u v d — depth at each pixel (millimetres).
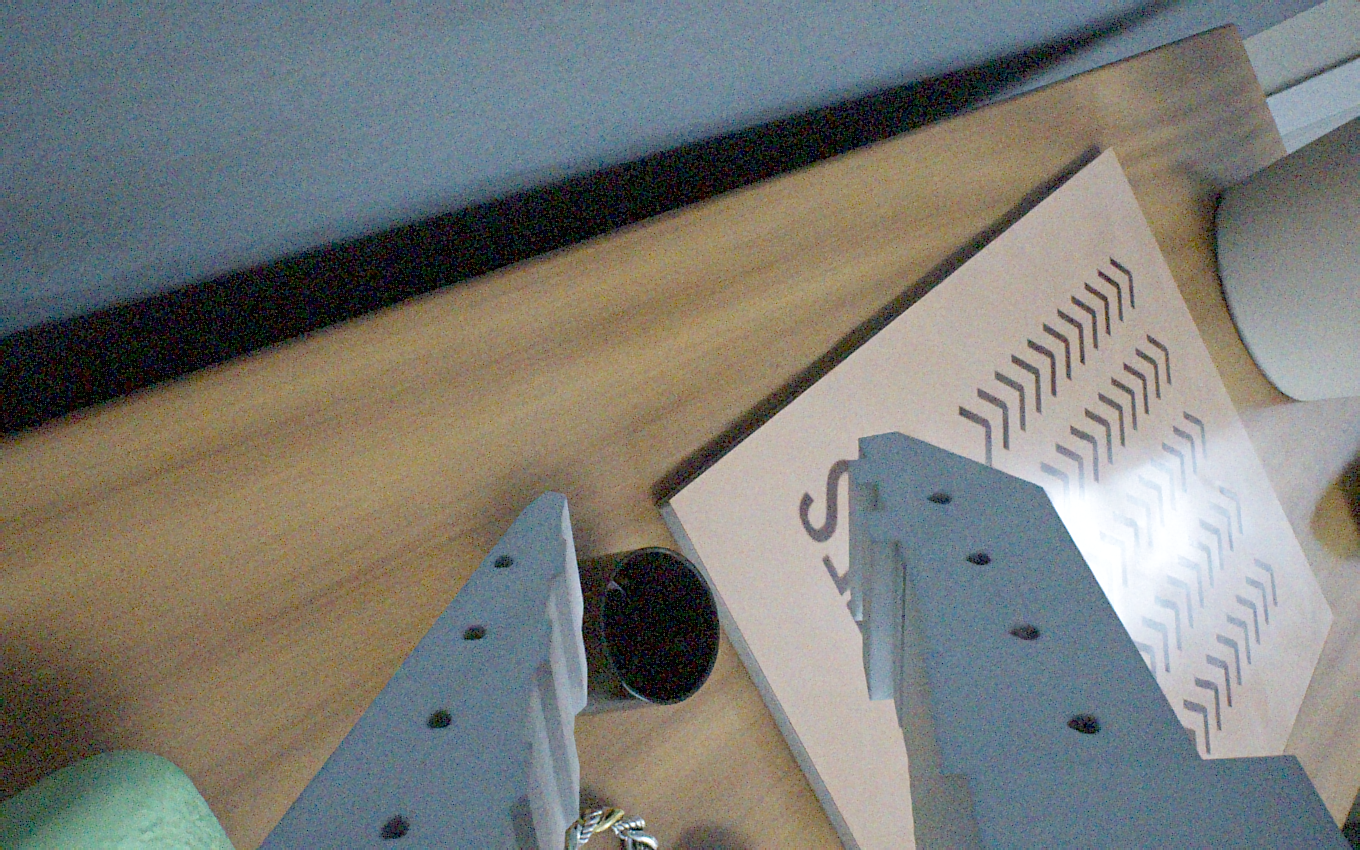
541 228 359
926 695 80
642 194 386
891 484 105
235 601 184
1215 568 398
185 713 175
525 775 76
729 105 293
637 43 195
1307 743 422
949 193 356
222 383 192
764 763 249
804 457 274
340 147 177
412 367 216
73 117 123
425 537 209
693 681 210
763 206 296
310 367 203
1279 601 425
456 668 87
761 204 295
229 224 192
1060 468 348
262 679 184
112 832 136
